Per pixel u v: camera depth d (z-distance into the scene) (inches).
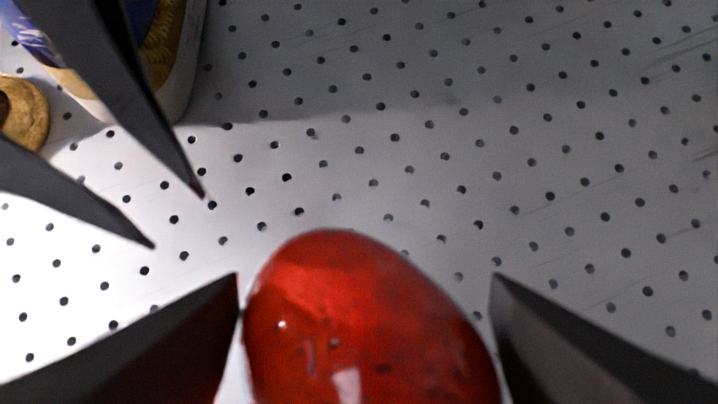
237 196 12.13
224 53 13.46
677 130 12.50
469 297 11.25
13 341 11.11
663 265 11.41
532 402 3.15
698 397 2.13
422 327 3.38
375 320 3.36
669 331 11.16
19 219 12.04
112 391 2.36
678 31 13.45
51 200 3.26
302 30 13.66
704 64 13.11
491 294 3.98
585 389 2.52
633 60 13.18
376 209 11.96
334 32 13.62
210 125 12.77
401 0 13.93
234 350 10.97
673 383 2.25
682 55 13.21
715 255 11.46
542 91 12.92
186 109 13.23
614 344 2.66
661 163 12.22
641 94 12.85
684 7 13.70
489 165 12.28
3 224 12.00
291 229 11.84
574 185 12.07
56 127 12.83
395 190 12.11
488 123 12.65
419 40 13.49
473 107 12.81
